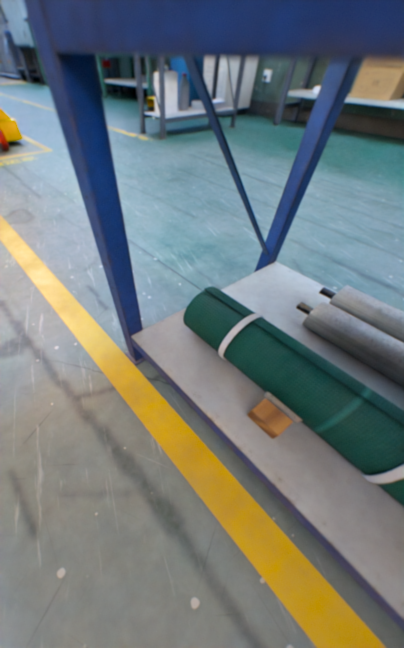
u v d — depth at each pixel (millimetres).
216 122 322
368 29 72
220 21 99
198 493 440
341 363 478
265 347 376
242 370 420
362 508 328
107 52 152
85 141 242
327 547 318
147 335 524
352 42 76
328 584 366
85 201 304
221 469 465
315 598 356
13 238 1028
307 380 340
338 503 331
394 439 287
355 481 348
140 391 571
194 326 465
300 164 496
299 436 388
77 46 168
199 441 498
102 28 144
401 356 413
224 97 2638
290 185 533
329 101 413
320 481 348
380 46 72
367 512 325
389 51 71
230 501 433
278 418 376
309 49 84
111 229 324
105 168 269
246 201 469
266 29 89
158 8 114
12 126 1902
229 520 415
